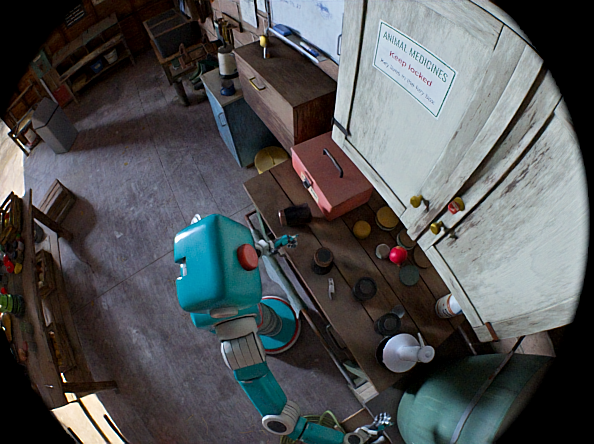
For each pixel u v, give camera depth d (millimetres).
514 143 310
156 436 1470
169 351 1784
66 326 1626
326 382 1668
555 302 309
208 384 1683
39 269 1762
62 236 2059
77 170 2566
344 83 669
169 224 2204
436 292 1035
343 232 1167
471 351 1105
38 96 2617
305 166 1143
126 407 1563
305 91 1114
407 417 828
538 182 295
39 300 1279
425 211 636
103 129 2800
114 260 2093
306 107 1133
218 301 392
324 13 869
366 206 1211
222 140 2531
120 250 2128
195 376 1708
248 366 531
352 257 1122
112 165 2528
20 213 1435
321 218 1198
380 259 1112
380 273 1088
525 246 373
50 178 2581
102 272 2050
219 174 2373
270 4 1125
